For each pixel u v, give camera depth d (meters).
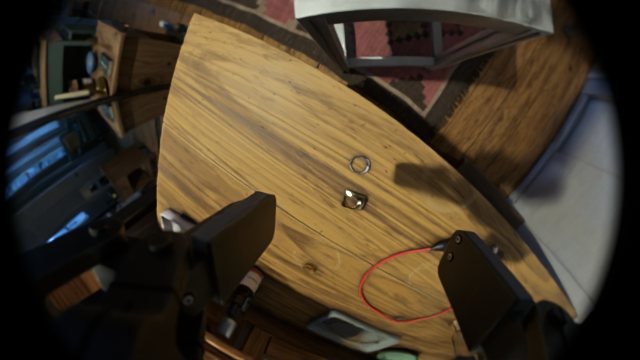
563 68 0.448
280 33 0.782
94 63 0.432
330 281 0.287
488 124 0.708
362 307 0.299
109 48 0.400
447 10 0.172
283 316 0.378
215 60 0.194
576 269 0.293
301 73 0.181
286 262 0.292
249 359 0.173
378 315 0.301
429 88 0.729
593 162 0.358
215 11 0.786
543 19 0.121
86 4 0.886
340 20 0.244
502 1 0.137
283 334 0.362
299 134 0.206
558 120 0.555
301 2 0.213
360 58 0.641
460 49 0.389
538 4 0.114
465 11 0.164
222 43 0.184
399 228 0.221
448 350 0.325
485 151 0.758
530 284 0.201
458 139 0.780
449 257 0.057
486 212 0.184
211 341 0.169
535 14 0.123
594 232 0.274
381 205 0.215
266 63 0.184
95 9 0.897
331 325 0.350
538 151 0.655
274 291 0.338
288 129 0.207
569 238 0.374
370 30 0.695
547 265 0.416
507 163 0.739
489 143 0.738
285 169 0.227
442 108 0.746
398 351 0.330
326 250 0.261
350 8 0.204
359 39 0.722
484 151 0.759
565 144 0.537
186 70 0.206
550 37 0.421
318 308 0.329
